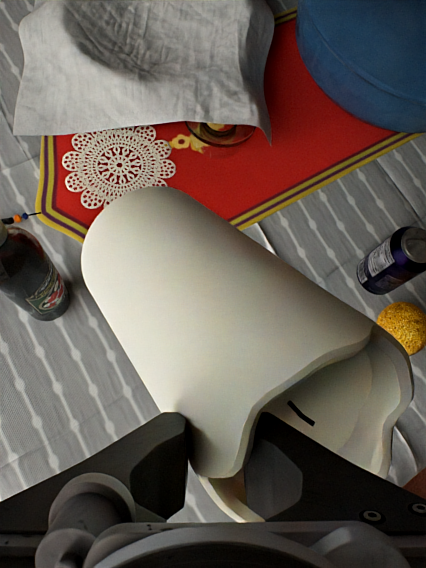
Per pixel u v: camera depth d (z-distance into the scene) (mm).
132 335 209
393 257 564
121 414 582
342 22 622
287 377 140
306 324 155
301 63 764
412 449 600
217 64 675
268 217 680
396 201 712
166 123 704
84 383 587
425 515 99
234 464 140
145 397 591
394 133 746
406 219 705
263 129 663
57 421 569
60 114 683
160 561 62
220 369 156
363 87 654
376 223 698
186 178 679
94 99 670
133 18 726
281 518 100
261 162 703
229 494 172
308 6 640
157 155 685
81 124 681
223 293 179
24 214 624
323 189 703
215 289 182
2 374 575
